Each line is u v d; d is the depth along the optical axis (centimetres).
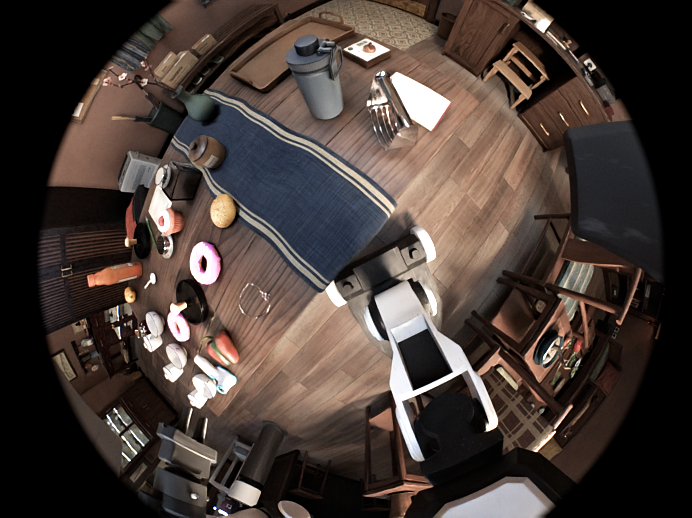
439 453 16.7
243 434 152.1
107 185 57.3
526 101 79.0
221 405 47.5
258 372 129.3
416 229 91.9
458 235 104.9
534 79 50.4
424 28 74.5
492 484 6.8
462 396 25.4
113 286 76.5
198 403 40.2
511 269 104.9
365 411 128.5
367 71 29.8
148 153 86.7
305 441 142.2
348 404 128.1
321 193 35.0
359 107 31.8
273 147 34.0
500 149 92.8
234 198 36.1
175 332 40.3
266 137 33.7
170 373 39.7
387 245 99.5
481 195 99.9
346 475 154.6
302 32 26.8
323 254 36.6
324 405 130.0
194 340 43.3
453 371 28.0
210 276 35.7
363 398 126.2
